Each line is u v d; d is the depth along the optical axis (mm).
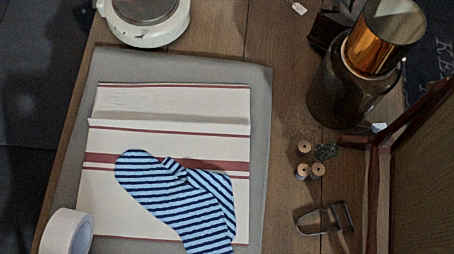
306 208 767
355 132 830
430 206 525
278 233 747
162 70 848
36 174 1534
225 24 916
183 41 894
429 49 1834
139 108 809
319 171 762
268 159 792
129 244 713
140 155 769
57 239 608
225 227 722
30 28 1777
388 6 619
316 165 767
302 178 776
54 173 770
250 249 720
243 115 813
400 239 631
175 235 720
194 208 732
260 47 897
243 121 802
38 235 726
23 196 1500
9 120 1610
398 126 685
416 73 1781
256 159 784
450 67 1803
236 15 927
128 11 824
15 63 1708
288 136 821
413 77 1773
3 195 1498
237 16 926
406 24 622
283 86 863
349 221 762
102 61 849
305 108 846
